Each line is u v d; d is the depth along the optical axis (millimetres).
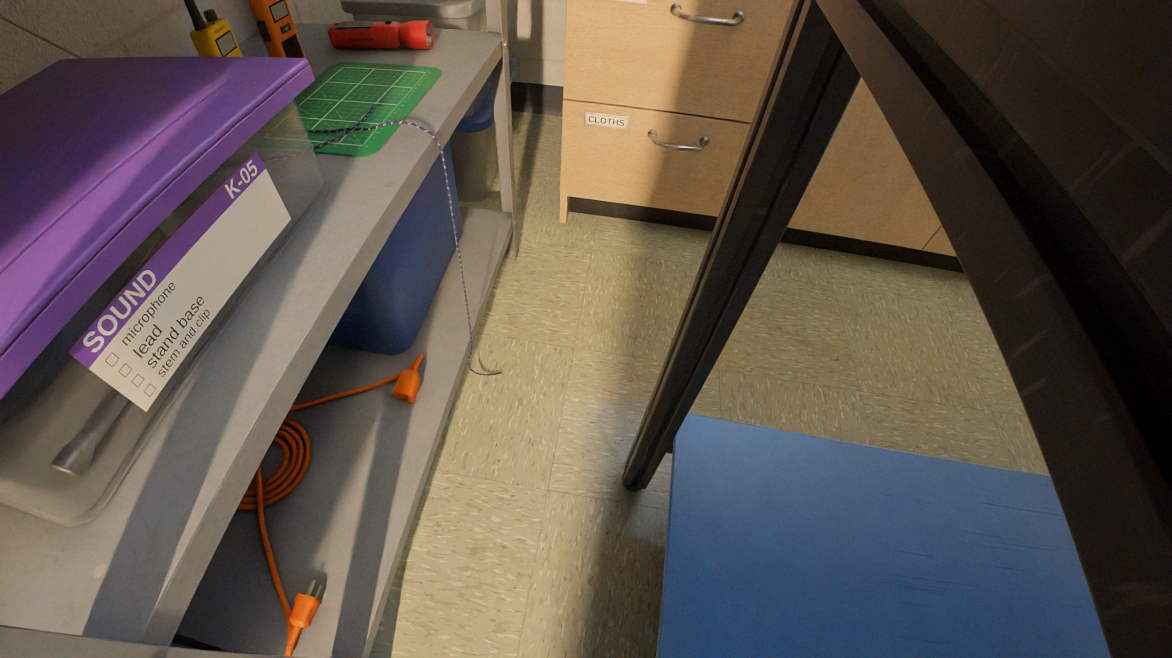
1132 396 54
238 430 296
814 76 242
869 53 143
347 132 517
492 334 973
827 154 910
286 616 536
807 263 1147
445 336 818
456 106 577
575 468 803
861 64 148
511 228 1020
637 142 966
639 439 640
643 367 937
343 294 390
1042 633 451
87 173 259
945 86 114
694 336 427
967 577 492
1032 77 75
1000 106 83
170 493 267
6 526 244
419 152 502
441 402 738
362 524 617
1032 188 83
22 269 210
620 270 1103
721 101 867
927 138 107
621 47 819
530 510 756
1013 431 870
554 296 1045
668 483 792
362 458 675
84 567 236
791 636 458
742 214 314
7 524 245
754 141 284
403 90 589
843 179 947
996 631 455
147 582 235
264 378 321
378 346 768
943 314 1062
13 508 251
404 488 651
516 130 1480
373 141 510
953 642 450
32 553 237
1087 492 56
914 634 457
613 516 755
